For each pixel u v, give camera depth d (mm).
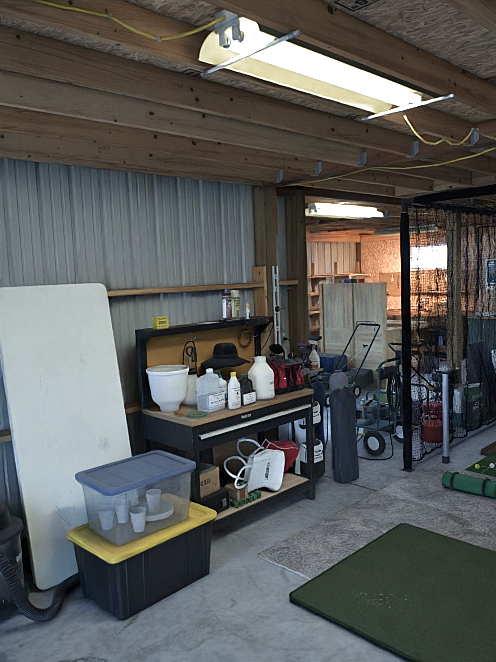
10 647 2858
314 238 11926
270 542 3868
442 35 2237
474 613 2923
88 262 4021
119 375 4236
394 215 8493
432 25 2140
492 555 3498
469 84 2676
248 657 2714
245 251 5087
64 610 3163
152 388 3898
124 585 3016
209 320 4827
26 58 2051
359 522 4099
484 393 6617
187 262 4636
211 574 3485
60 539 3465
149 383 3929
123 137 3312
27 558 3760
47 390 3522
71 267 3931
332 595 3141
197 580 3422
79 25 1745
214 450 4525
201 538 3400
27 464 3384
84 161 3815
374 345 8712
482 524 3965
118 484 3107
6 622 3071
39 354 3515
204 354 4445
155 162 3966
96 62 2244
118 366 4226
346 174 4448
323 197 5612
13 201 3634
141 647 2820
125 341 4259
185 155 3636
